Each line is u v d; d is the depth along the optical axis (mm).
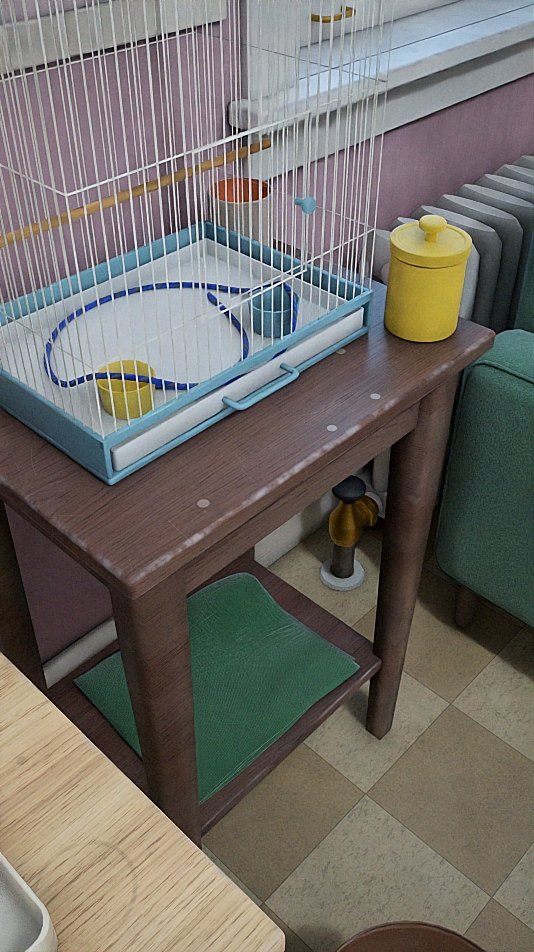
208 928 487
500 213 1434
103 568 693
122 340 919
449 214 1431
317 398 860
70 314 957
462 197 1522
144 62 1003
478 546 1396
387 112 1345
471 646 1579
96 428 802
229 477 768
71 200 1015
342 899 1235
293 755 1409
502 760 1403
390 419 867
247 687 1263
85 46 929
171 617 784
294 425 826
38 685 1220
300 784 1370
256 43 1087
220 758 1173
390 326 948
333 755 1409
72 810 540
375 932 950
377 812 1335
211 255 1066
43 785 553
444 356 918
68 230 1031
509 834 1308
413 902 1232
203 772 1157
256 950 478
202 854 520
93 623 1414
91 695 1250
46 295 931
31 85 914
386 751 1415
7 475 769
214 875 509
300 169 1284
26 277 1018
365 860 1278
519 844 1297
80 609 1373
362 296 915
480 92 1509
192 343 915
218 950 478
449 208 1475
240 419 833
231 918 491
